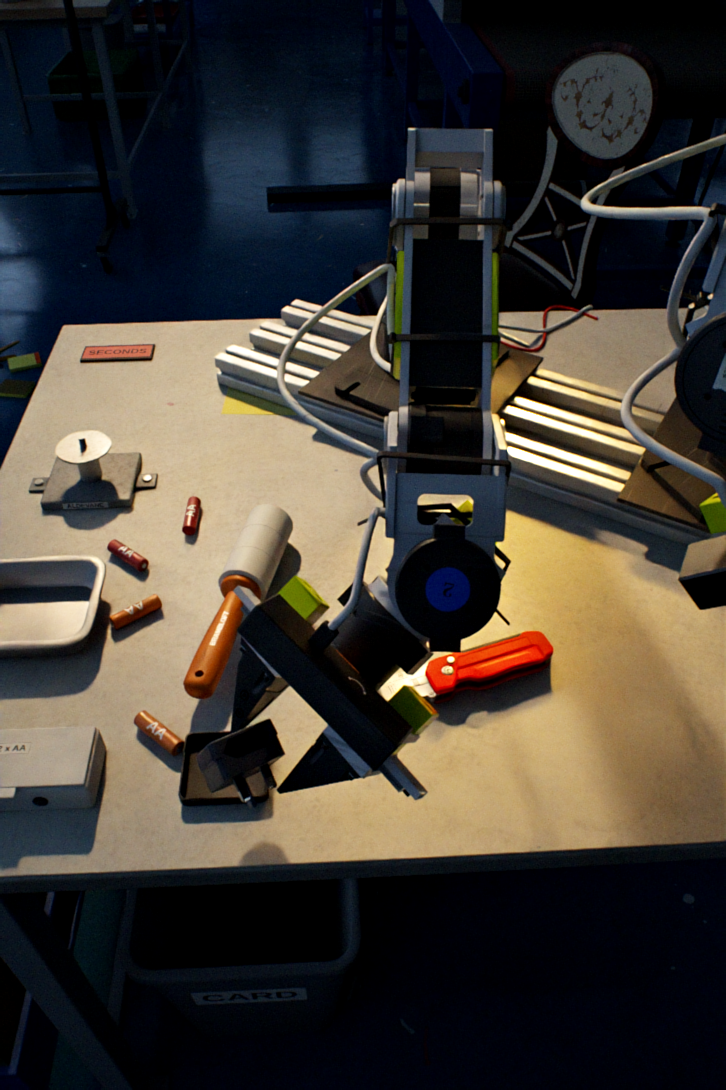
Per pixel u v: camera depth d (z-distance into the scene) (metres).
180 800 0.646
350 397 0.986
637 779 0.666
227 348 1.094
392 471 0.527
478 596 0.483
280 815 0.645
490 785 0.663
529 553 0.861
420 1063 1.234
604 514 0.897
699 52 2.482
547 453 0.921
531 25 2.761
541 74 2.302
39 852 0.623
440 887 1.434
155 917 1.130
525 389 1.037
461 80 2.431
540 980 1.320
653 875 1.446
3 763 0.642
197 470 0.968
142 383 1.109
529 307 1.912
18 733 0.663
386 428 0.568
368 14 5.957
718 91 2.322
